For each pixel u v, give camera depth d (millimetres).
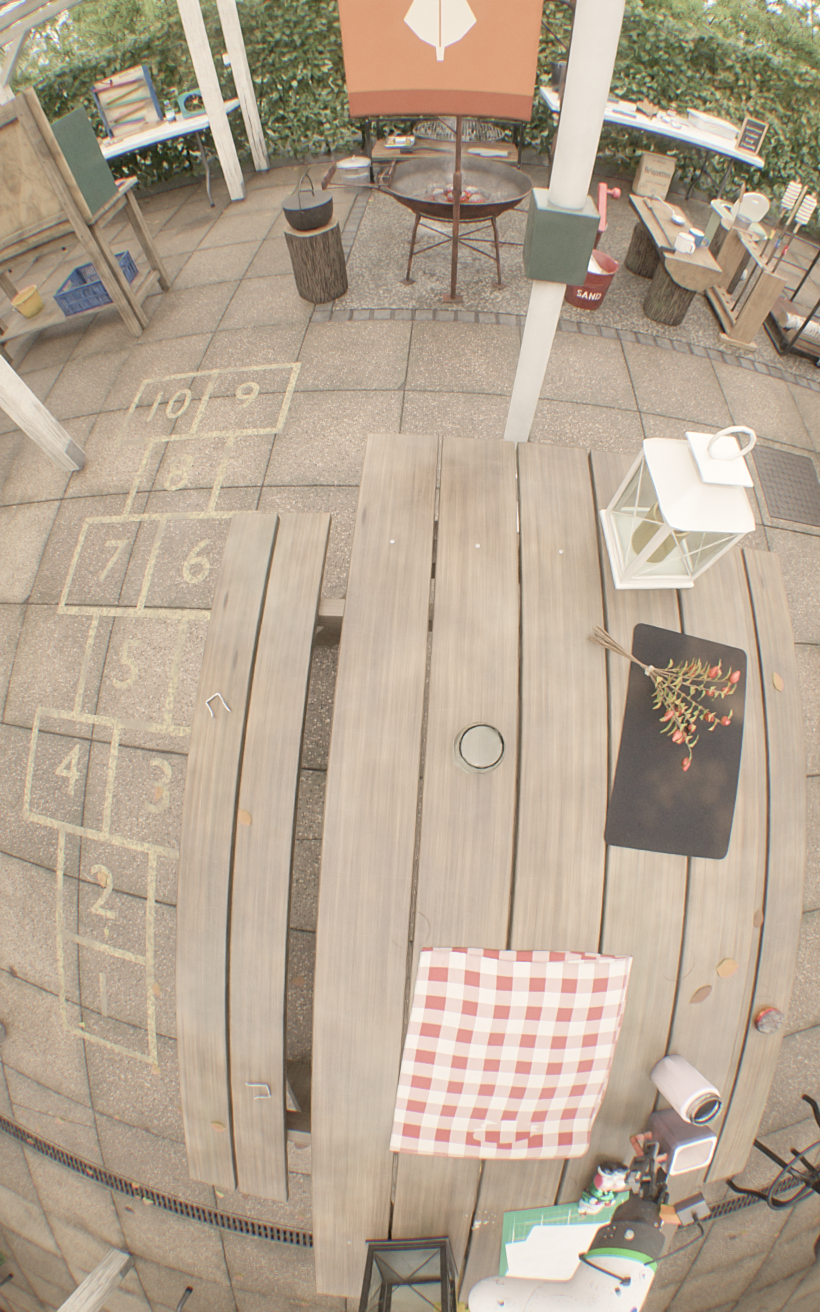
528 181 1657
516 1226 452
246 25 1418
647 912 635
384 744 719
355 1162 514
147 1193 931
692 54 1435
